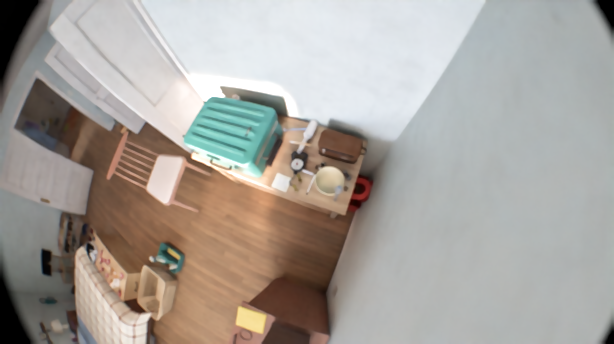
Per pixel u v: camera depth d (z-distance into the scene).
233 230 1.759
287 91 0.988
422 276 0.339
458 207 0.307
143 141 2.108
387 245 0.633
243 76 0.960
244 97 1.179
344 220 1.769
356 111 0.957
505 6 0.162
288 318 0.855
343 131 1.192
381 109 0.867
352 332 0.560
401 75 0.633
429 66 0.538
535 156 0.142
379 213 0.911
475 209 0.254
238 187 1.880
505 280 0.140
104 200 1.868
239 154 0.915
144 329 1.097
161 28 0.638
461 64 0.393
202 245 1.716
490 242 0.194
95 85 1.139
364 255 0.889
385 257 0.604
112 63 0.546
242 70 0.909
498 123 0.231
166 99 1.054
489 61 0.258
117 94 0.677
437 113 0.530
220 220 1.788
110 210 1.823
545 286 0.079
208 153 0.942
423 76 0.590
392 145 1.115
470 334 0.146
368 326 0.468
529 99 0.154
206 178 1.917
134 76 0.735
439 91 0.542
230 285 1.605
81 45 0.293
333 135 1.042
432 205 0.417
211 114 0.994
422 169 0.550
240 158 0.908
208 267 1.653
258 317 0.793
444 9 0.327
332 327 0.851
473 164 0.292
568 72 0.069
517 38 0.157
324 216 1.784
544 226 0.109
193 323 1.463
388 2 0.386
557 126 0.104
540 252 0.104
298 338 0.709
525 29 0.130
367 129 1.073
